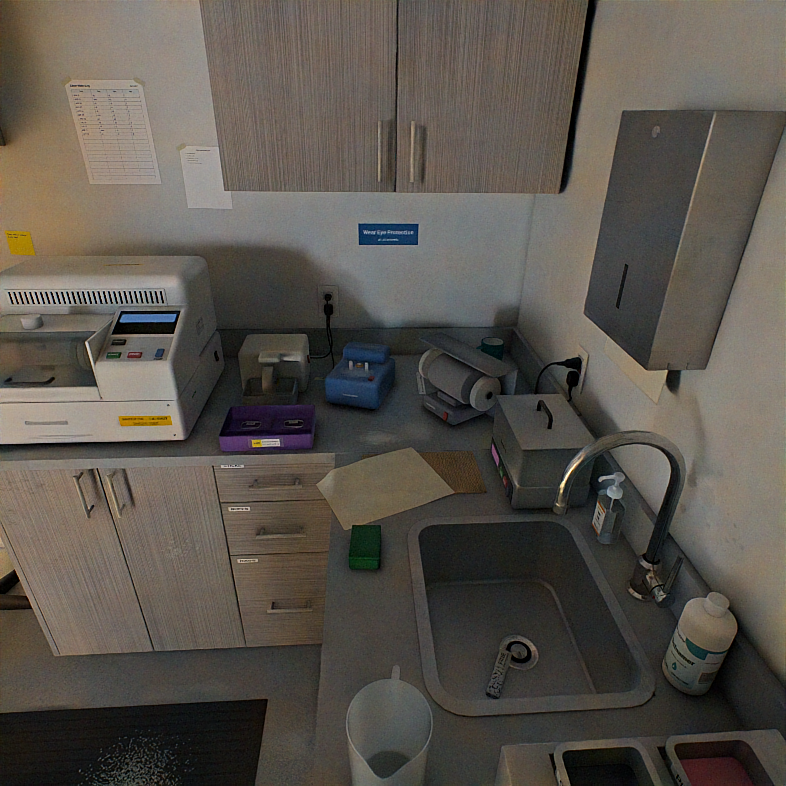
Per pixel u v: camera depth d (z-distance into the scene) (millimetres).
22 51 1457
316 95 1285
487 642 1076
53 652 1713
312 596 1668
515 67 1284
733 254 786
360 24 1223
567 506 868
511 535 1166
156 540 1518
